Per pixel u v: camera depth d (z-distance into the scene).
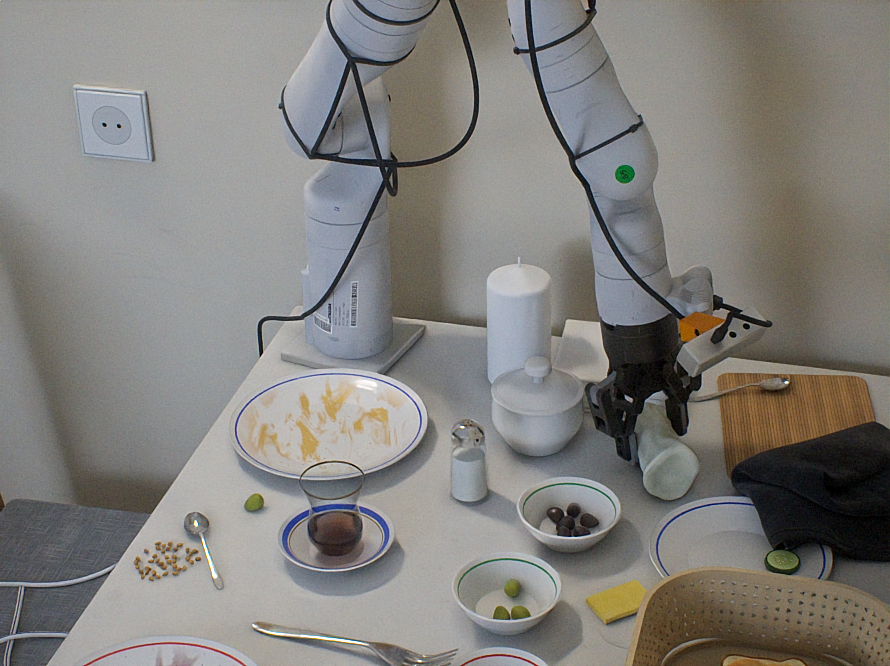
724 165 1.871
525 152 1.930
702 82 1.830
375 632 1.552
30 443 2.361
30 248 2.190
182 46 1.982
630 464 1.767
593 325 1.931
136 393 2.264
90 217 2.140
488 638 1.541
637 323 1.654
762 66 1.803
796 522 1.623
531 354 1.863
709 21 1.794
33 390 2.311
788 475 1.653
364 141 1.815
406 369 1.937
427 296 2.062
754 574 1.493
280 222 2.067
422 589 1.602
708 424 1.826
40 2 2.004
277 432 1.825
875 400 1.858
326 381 1.893
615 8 1.815
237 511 1.714
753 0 1.770
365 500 1.725
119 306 2.198
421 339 1.992
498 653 1.479
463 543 1.661
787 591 1.493
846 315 1.922
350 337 1.923
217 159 2.046
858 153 1.823
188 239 2.116
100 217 2.136
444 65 1.903
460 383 1.909
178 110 2.027
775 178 1.863
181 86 2.009
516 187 1.955
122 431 2.304
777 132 1.836
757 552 1.629
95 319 2.220
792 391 1.871
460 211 1.991
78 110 2.057
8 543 2.124
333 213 1.845
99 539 2.127
